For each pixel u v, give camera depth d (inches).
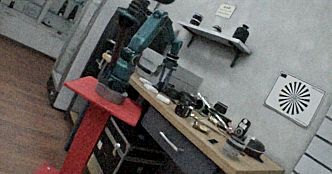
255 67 50.31
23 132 55.28
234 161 26.42
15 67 91.96
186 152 30.10
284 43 46.64
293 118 39.74
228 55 57.14
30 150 50.48
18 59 103.29
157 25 38.18
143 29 38.62
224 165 24.94
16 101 67.39
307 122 37.33
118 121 55.15
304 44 42.91
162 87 48.97
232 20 60.03
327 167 31.06
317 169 32.02
